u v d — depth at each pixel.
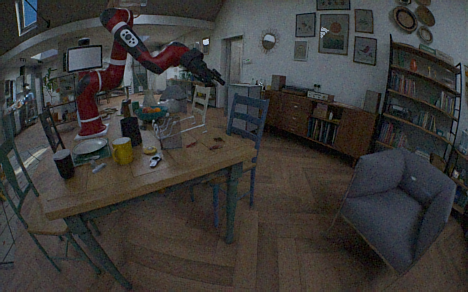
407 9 1.010
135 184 0.529
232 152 0.789
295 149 2.658
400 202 0.756
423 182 0.734
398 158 0.912
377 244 0.683
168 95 2.778
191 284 0.818
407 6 0.995
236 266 0.959
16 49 1.100
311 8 2.318
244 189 1.721
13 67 1.992
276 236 1.190
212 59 4.948
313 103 2.491
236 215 1.390
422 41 1.087
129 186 0.516
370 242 0.739
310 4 2.298
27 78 3.401
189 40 5.830
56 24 1.866
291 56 2.956
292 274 0.890
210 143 0.871
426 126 1.275
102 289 0.623
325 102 2.250
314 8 2.277
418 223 0.583
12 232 0.446
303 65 2.821
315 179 1.901
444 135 1.165
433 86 1.189
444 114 1.116
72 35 3.051
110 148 0.761
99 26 2.711
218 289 0.804
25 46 1.357
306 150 2.639
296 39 2.764
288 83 3.175
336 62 2.339
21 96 3.289
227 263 0.977
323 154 2.525
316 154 2.517
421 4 0.713
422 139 1.510
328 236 1.153
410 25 1.139
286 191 1.701
